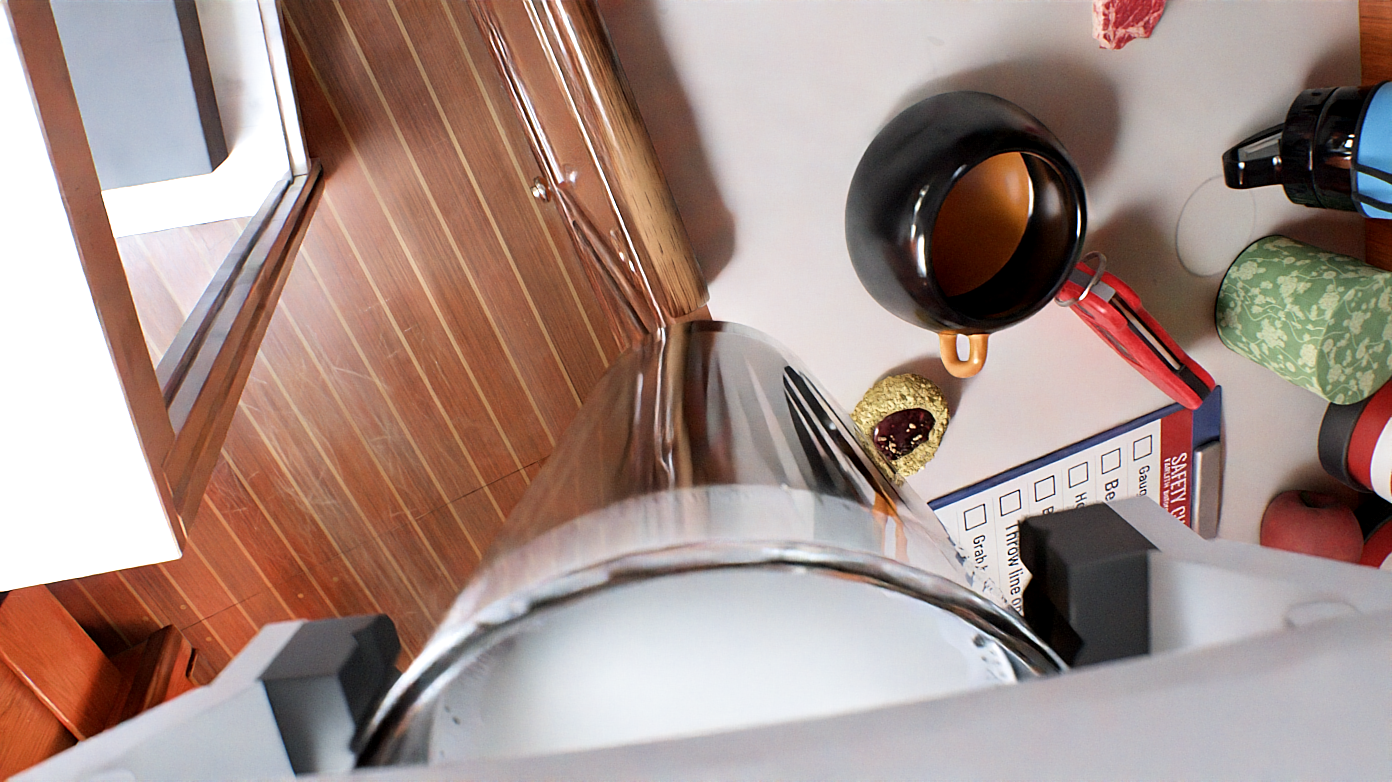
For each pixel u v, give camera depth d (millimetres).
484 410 1421
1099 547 94
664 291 431
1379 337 498
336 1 1149
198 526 1364
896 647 99
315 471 1384
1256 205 540
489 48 1098
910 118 432
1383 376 512
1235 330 548
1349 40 513
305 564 1436
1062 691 56
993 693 58
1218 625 85
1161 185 515
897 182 421
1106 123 490
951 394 530
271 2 1010
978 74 459
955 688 101
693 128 432
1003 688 59
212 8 985
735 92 431
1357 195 449
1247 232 546
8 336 377
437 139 1252
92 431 402
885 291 450
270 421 1335
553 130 748
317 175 1153
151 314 1231
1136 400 571
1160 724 51
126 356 414
